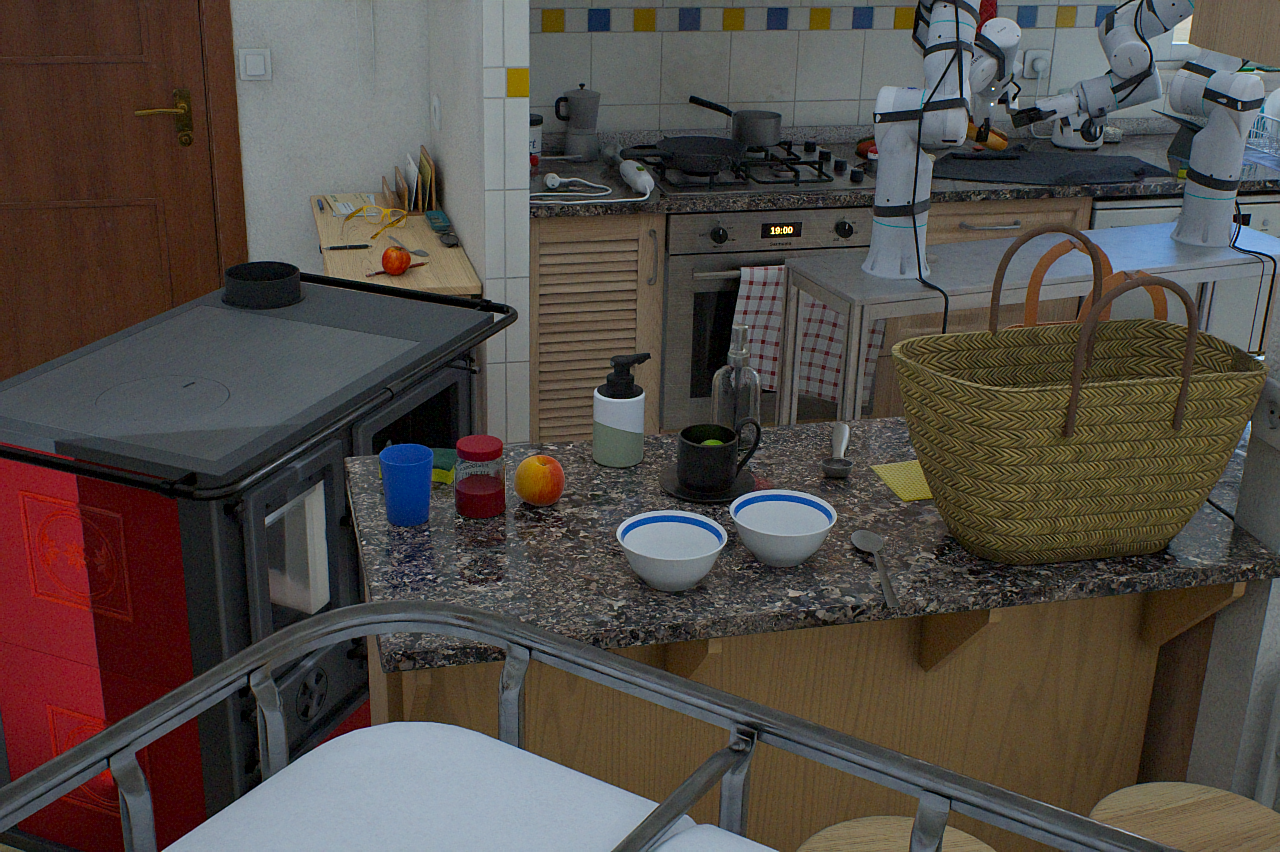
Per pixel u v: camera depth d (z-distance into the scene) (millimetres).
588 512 2162
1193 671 2352
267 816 1137
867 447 2405
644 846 1097
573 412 4093
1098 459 1973
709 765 1181
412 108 4281
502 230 3485
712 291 4031
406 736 1237
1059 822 1096
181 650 2570
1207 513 2213
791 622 1926
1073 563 2057
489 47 3328
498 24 3315
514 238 3499
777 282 4000
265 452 2488
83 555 2582
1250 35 2117
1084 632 2317
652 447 2382
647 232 3955
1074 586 2014
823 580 1993
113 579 2575
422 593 1933
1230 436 2007
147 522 2501
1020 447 1938
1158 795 2041
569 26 4303
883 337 4153
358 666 2958
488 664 2084
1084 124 4560
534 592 1943
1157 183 4228
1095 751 2410
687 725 2201
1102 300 1868
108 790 2760
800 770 2281
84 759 1139
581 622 1876
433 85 4183
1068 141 4595
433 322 3094
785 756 2264
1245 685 2195
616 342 4053
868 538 2101
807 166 4280
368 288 3314
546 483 2146
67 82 4036
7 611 2703
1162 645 2429
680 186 3978
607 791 1190
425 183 4141
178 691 1217
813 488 2257
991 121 4092
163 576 2528
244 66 4123
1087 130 4140
